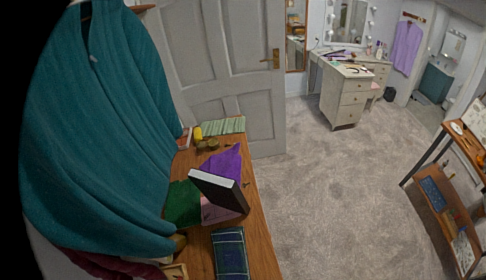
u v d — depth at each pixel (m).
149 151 0.398
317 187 1.543
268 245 0.548
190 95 0.999
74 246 0.077
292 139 1.914
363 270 1.071
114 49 0.191
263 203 1.447
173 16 0.542
